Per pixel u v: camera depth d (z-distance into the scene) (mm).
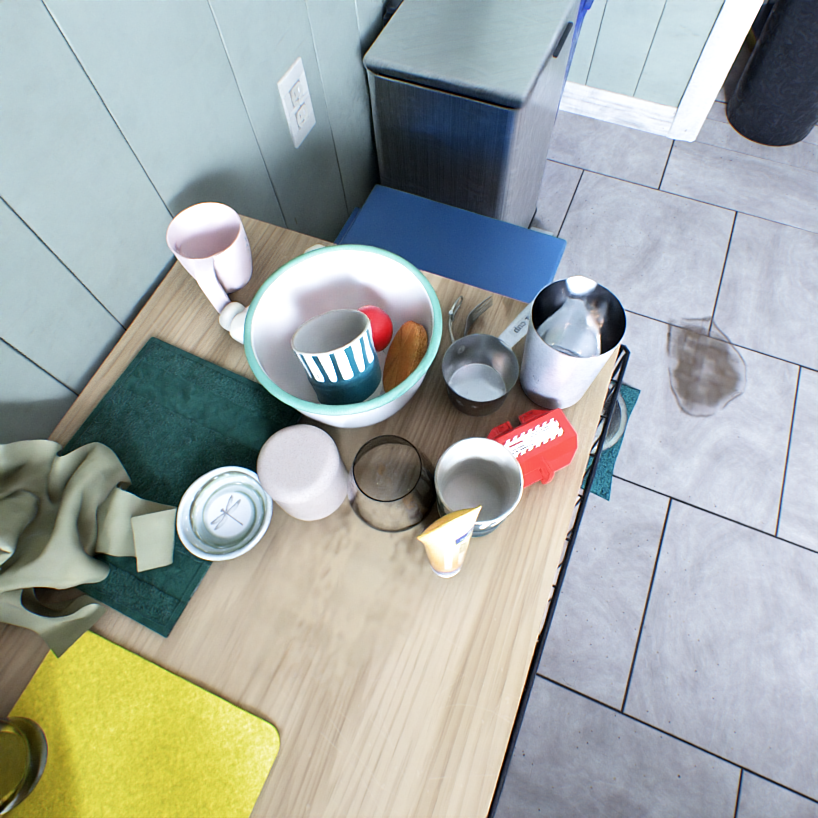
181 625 533
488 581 543
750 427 1301
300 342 548
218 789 473
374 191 1056
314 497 510
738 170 1652
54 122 532
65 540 506
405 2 993
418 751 484
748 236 1544
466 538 424
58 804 471
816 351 1383
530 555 552
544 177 1658
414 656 516
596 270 1506
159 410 626
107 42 555
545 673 1090
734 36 1423
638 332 1419
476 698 500
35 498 559
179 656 521
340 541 563
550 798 1004
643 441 1292
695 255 1520
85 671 514
